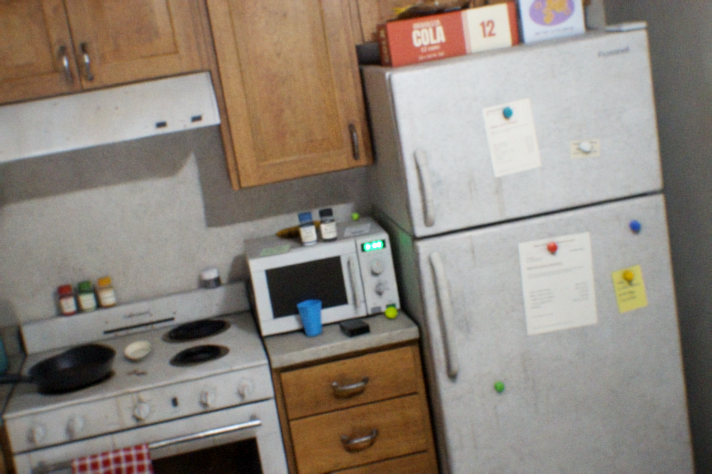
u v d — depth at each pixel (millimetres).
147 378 3283
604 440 3402
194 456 3890
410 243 3283
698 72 3331
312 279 3467
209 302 3813
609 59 3189
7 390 3395
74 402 3194
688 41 3356
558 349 3323
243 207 3840
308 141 3500
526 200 3222
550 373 3332
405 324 3393
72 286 3787
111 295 3756
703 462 3853
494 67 3135
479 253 3226
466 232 3216
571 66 3174
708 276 3529
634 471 3438
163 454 3263
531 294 3275
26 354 3788
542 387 3336
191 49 3387
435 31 3299
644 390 3395
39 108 3314
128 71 3367
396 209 3402
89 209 3751
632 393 3390
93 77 3348
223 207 3828
